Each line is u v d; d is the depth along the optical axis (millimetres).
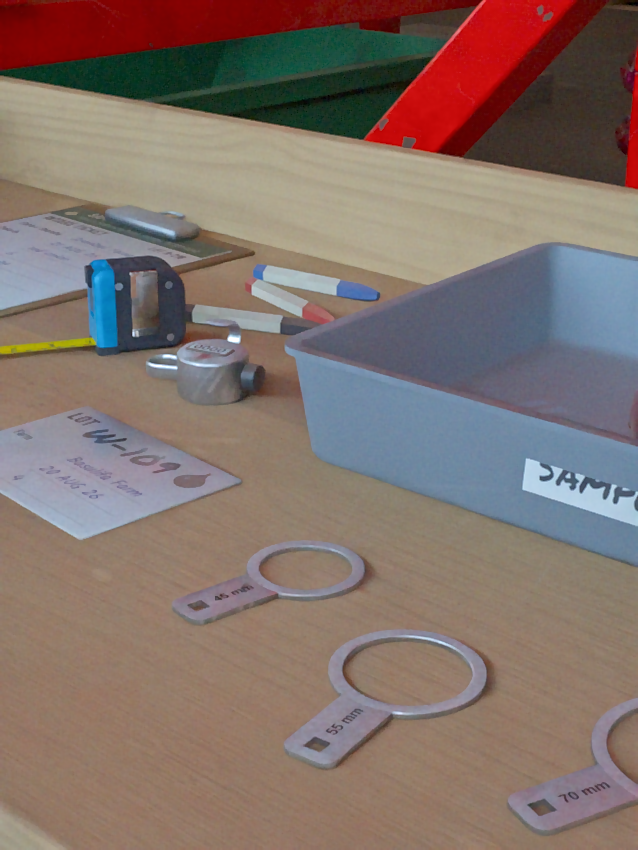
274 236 1246
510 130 6362
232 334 937
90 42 2008
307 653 635
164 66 3328
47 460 821
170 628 654
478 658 627
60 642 642
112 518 753
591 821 529
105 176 1372
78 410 892
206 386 900
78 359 984
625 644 644
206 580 696
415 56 2856
